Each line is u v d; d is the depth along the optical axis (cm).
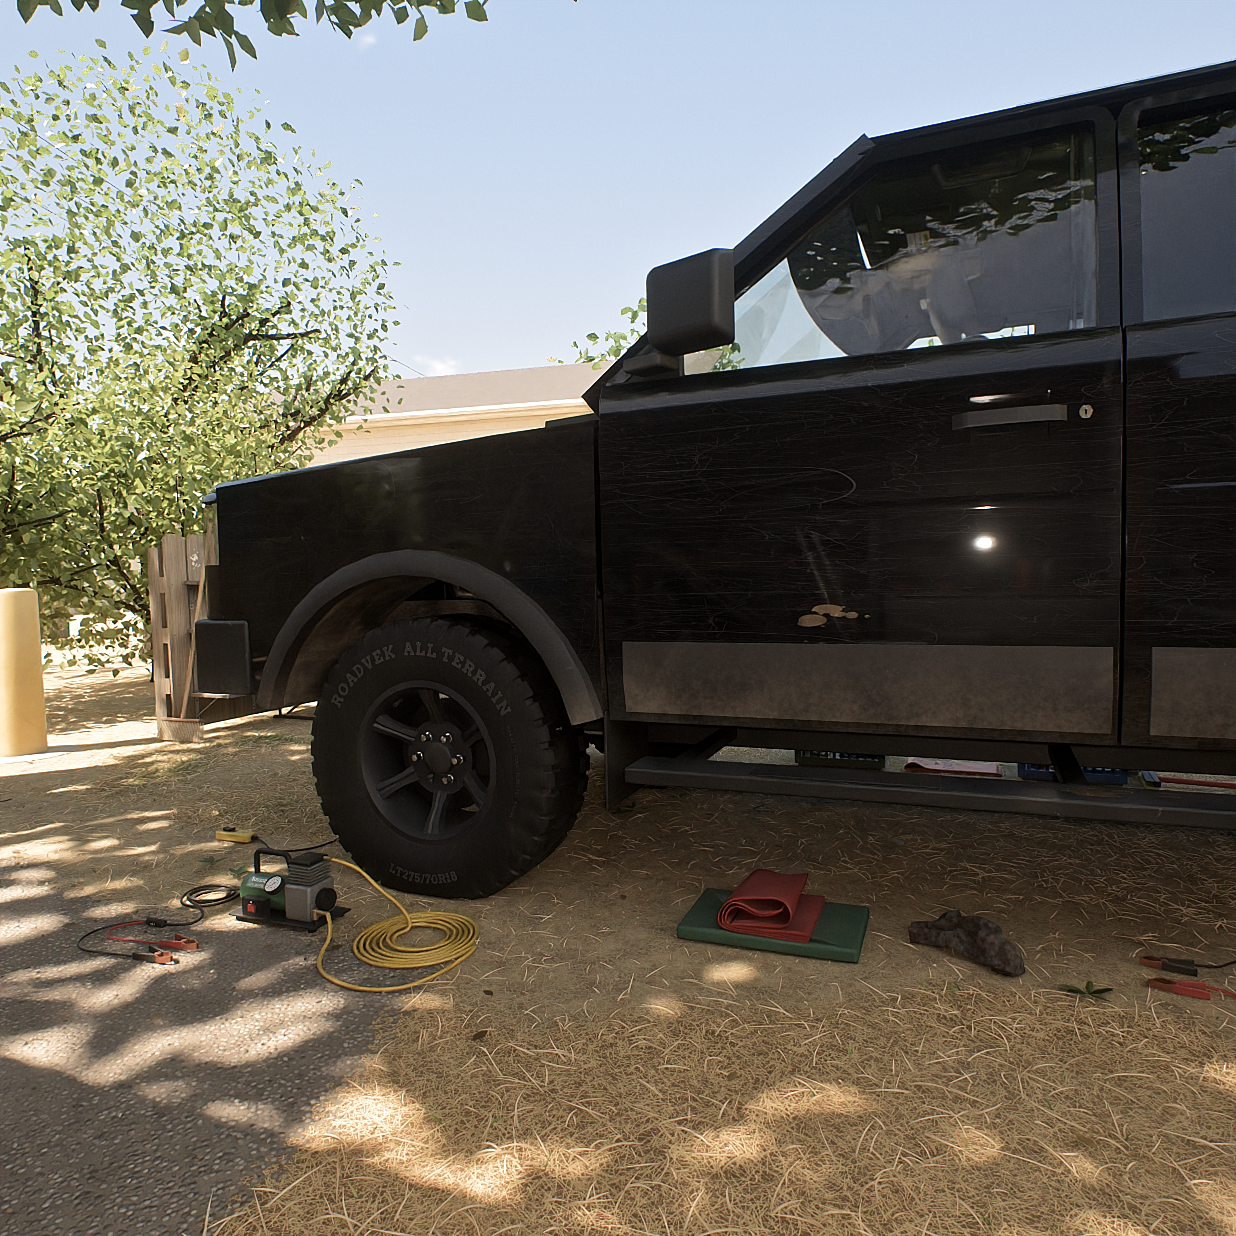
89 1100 152.3
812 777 193.3
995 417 174.2
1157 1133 136.7
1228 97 173.5
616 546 212.8
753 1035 167.6
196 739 479.8
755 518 198.1
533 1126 142.0
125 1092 154.4
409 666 242.0
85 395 778.3
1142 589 169.8
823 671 195.1
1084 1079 151.2
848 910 217.9
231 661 264.7
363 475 241.5
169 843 299.7
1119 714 176.2
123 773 410.9
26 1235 120.9
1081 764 224.5
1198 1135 135.9
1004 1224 118.7
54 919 234.7
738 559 200.8
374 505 240.6
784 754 417.2
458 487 229.6
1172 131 190.7
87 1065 163.3
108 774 409.6
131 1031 175.3
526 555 222.7
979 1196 124.1
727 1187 124.8
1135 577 170.1
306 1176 131.5
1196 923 213.8
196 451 738.4
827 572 193.0
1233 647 164.9
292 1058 163.8
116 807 350.3
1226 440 162.7
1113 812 168.8
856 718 194.3
